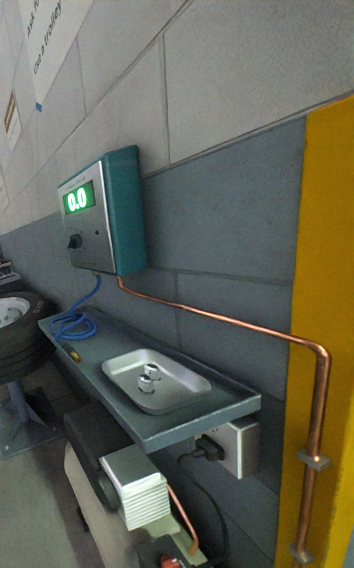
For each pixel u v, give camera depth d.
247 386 0.338
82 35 0.454
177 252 0.387
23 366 0.794
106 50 0.409
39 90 0.680
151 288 0.471
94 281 0.697
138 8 0.334
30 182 0.996
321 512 0.298
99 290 0.684
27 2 0.609
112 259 0.446
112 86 0.418
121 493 0.455
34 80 0.693
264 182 0.257
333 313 0.234
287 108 0.225
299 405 0.286
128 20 0.354
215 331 0.366
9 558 0.748
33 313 0.906
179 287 0.405
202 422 0.293
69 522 0.792
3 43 0.843
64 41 0.509
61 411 1.241
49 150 0.731
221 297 0.340
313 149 0.214
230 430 0.343
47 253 1.059
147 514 0.470
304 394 0.278
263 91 0.237
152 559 0.411
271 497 0.363
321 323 0.245
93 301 0.745
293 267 0.255
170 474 0.624
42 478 0.947
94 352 0.514
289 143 0.230
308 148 0.217
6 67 0.882
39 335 0.819
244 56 0.243
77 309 0.741
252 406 0.301
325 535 0.300
